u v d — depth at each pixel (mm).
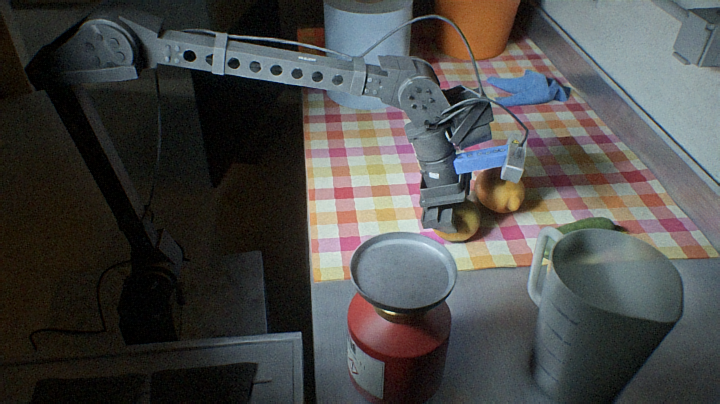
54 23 4025
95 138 778
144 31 696
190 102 3164
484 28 1419
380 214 989
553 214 993
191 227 2336
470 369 747
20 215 2388
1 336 1902
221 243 2261
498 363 755
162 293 932
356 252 655
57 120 2994
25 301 2020
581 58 1327
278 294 2051
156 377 724
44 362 751
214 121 2367
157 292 933
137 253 909
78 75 693
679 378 741
